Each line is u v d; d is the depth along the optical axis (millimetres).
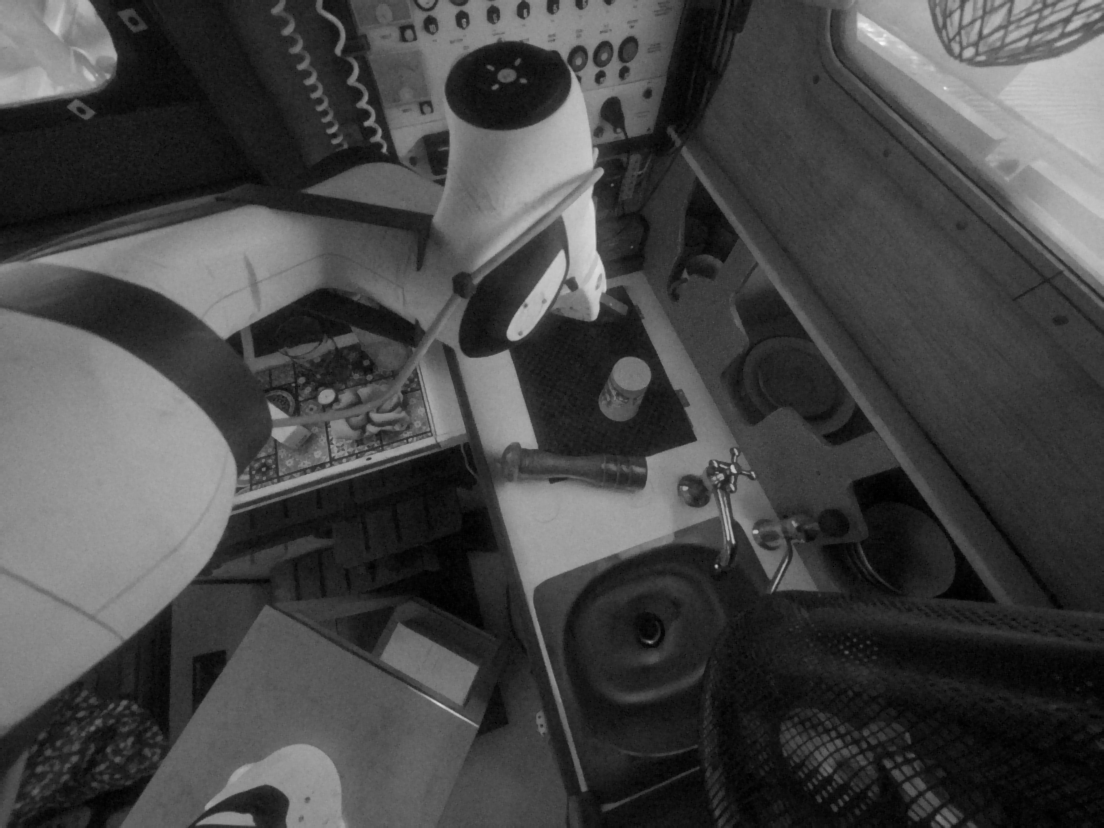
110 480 104
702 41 557
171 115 501
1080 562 353
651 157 740
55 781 799
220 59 432
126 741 870
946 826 319
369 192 250
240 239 207
